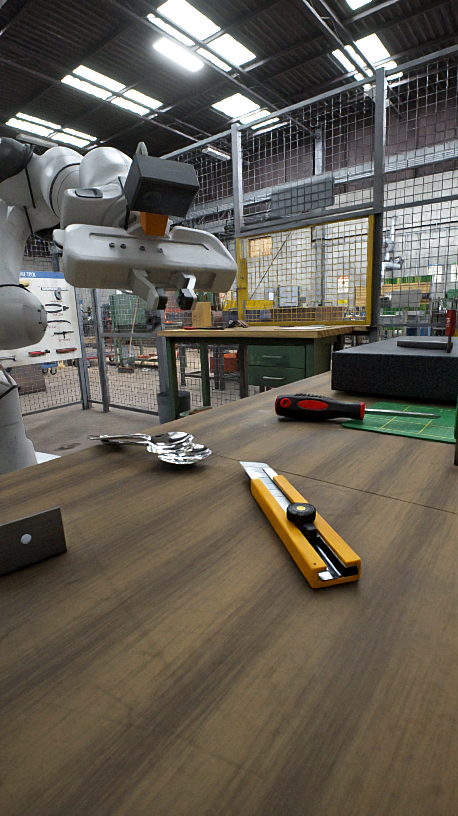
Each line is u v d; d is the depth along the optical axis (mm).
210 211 16265
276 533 309
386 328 10248
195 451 463
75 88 9821
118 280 433
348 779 142
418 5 8013
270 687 181
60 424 4137
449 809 130
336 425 585
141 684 184
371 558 272
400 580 249
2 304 676
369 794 137
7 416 735
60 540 288
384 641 203
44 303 4213
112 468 454
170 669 192
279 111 2612
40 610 235
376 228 2381
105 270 417
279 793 138
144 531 319
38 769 148
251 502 361
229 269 478
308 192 2625
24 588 255
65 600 243
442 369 662
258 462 455
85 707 174
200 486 398
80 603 240
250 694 178
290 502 330
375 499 356
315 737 157
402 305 3898
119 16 8082
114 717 169
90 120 12553
